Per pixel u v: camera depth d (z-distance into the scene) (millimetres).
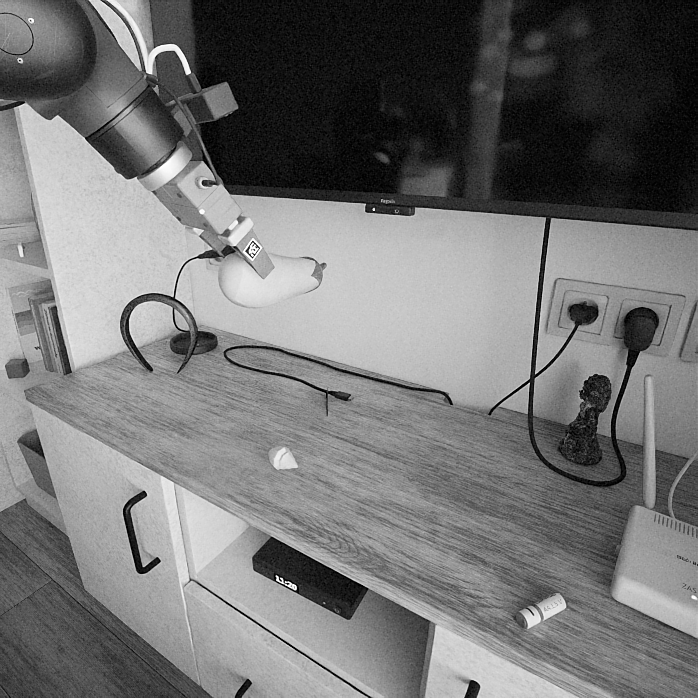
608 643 368
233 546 732
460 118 523
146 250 927
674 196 440
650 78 421
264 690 638
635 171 451
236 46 652
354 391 775
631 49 422
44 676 903
